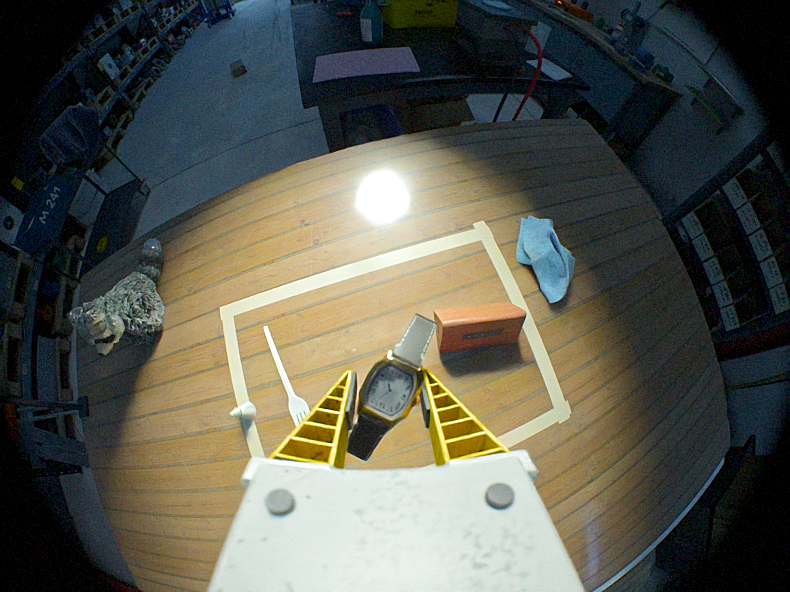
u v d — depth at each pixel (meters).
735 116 0.584
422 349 0.127
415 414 0.445
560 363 0.469
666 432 0.404
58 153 0.795
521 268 0.531
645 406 0.430
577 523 0.359
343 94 0.632
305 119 1.819
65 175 0.924
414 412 0.446
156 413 0.424
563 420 0.434
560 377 0.461
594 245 0.553
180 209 1.571
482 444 0.090
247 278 0.522
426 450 0.425
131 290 0.414
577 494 0.382
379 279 0.522
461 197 0.584
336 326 0.493
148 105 2.235
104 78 1.427
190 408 0.434
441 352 0.470
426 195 0.584
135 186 1.442
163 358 0.464
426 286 0.517
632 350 0.472
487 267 0.531
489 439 0.086
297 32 0.840
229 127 1.844
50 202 0.681
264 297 0.509
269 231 0.557
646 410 0.427
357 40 0.768
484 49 0.656
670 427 0.406
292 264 0.532
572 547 0.339
